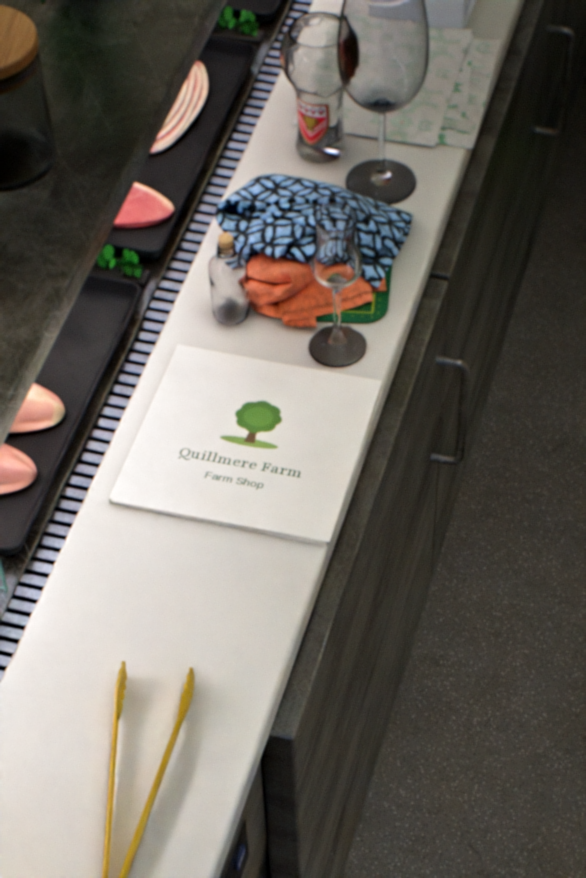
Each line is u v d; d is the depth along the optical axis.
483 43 2.039
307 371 1.738
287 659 1.552
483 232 2.350
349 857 2.535
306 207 1.799
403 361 2.053
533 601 2.793
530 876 2.514
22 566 1.632
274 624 1.572
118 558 1.617
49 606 1.586
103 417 1.763
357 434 1.690
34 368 1.313
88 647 1.560
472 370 2.566
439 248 2.161
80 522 1.641
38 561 1.665
